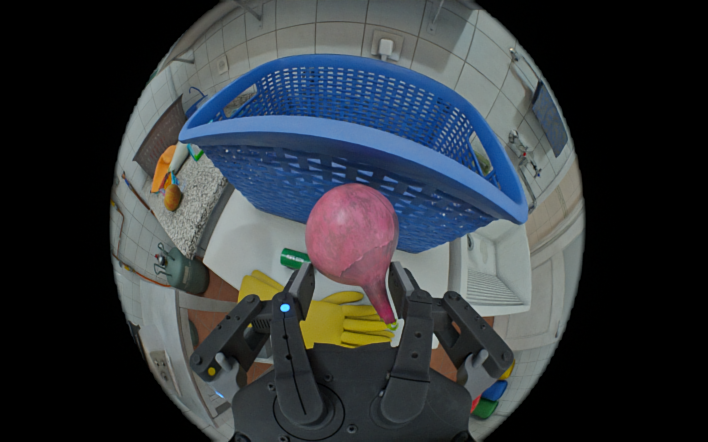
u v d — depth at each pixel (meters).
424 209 0.163
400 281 0.089
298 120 0.092
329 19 0.196
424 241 0.243
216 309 0.326
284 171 0.167
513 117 0.209
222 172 0.196
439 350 0.892
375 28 0.209
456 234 0.187
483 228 0.588
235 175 0.203
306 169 0.155
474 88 0.240
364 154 0.094
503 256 0.526
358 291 0.287
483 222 0.138
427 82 0.236
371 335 0.240
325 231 0.091
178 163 0.301
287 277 0.285
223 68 0.296
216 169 0.322
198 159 0.337
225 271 0.270
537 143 0.179
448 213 0.154
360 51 0.288
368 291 0.098
